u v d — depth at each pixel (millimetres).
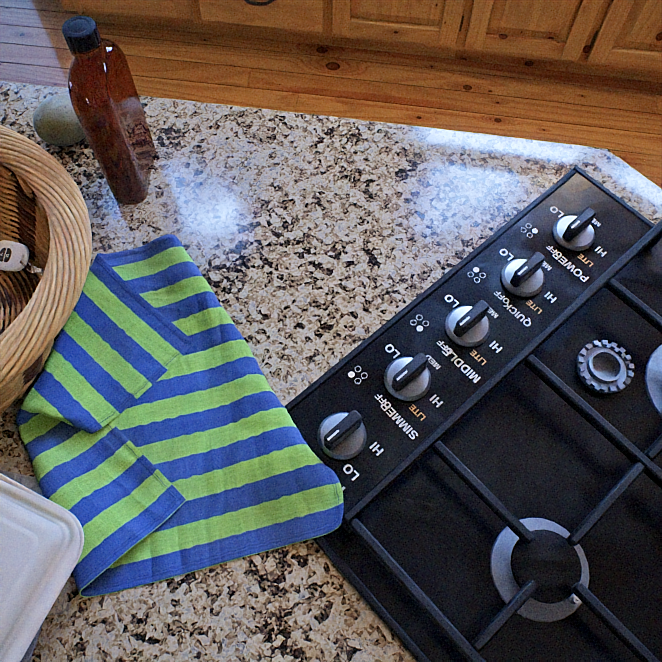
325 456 630
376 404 655
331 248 747
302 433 641
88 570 574
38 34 2218
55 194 635
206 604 577
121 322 698
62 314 576
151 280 722
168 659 557
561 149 817
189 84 2117
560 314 654
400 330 692
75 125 775
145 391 665
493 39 1977
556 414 652
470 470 626
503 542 593
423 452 589
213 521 608
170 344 687
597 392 663
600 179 796
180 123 830
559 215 761
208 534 603
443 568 585
